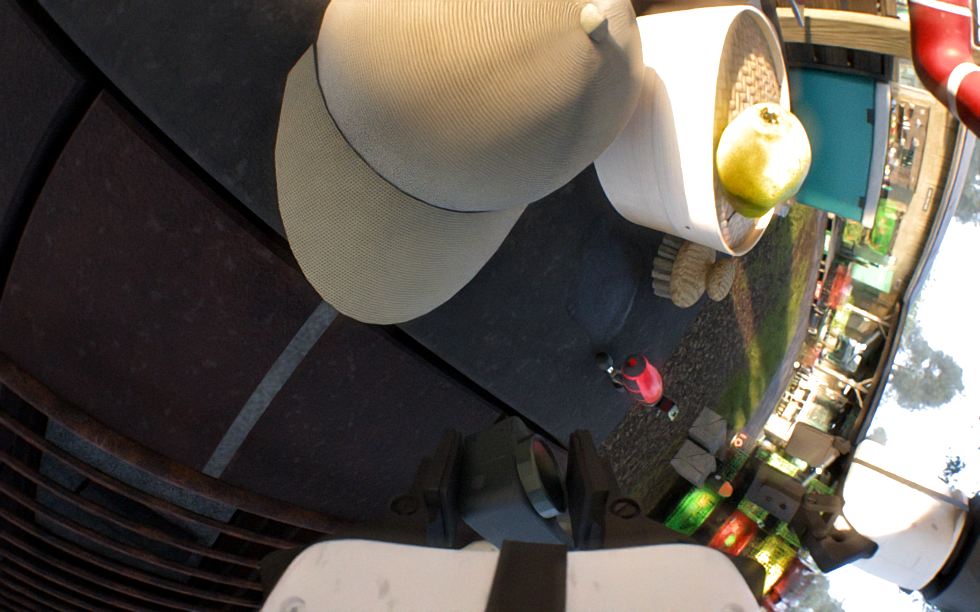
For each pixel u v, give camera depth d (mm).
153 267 142
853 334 9549
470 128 123
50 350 109
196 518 177
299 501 246
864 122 645
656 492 2857
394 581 56
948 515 69
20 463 85
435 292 214
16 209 78
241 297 178
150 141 121
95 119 95
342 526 251
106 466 351
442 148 132
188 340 166
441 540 102
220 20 110
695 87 172
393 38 103
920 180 4100
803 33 544
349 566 58
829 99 706
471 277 233
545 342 321
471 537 405
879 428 23569
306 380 217
